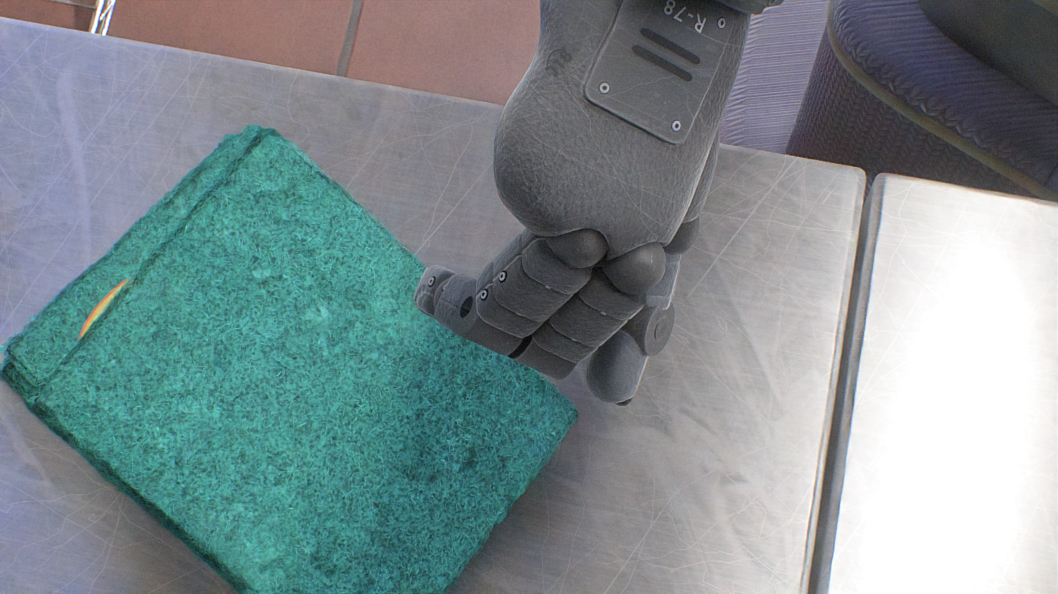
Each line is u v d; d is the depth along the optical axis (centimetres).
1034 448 82.3
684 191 62.6
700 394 82.7
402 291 77.5
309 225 76.5
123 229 84.3
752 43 163.5
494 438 78.5
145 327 74.0
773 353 83.3
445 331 78.2
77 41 86.8
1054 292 84.3
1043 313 84.0
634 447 81.9
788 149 156.3
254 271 75.7
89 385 73.2
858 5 133.9
